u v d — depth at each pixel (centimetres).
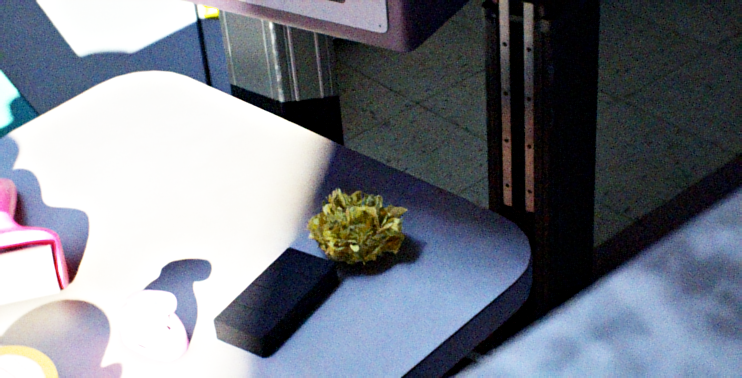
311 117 167.5
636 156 269.8
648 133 276.1
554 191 146.7
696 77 292.3
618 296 10.1
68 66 231.7
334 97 171.1
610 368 9.5
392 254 131.1
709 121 278.0
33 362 112.1
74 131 153.9
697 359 9.5
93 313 127.3
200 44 225.8
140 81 162.0
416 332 121.6
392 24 108.3
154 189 143.2
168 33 225.1
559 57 137.8
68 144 151.8
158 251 134.4
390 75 302.8
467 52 308.5
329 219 127.6
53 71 232.8
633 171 265.7
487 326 125.3
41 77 233.8
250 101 163.9
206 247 134.3
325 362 119.3
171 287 129.6
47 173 147.3
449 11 112.6
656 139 274.1
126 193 143.0
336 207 128.2
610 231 250.7
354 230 126.5
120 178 145.4
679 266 10.3
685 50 301.9
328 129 171.9
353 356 119.7
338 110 172.9
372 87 299.1
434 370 120.8
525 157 145.3
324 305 125.7
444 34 316.1
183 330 121.2
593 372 9.5
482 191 264.1
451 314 123.3
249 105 155.7
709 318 9.8
